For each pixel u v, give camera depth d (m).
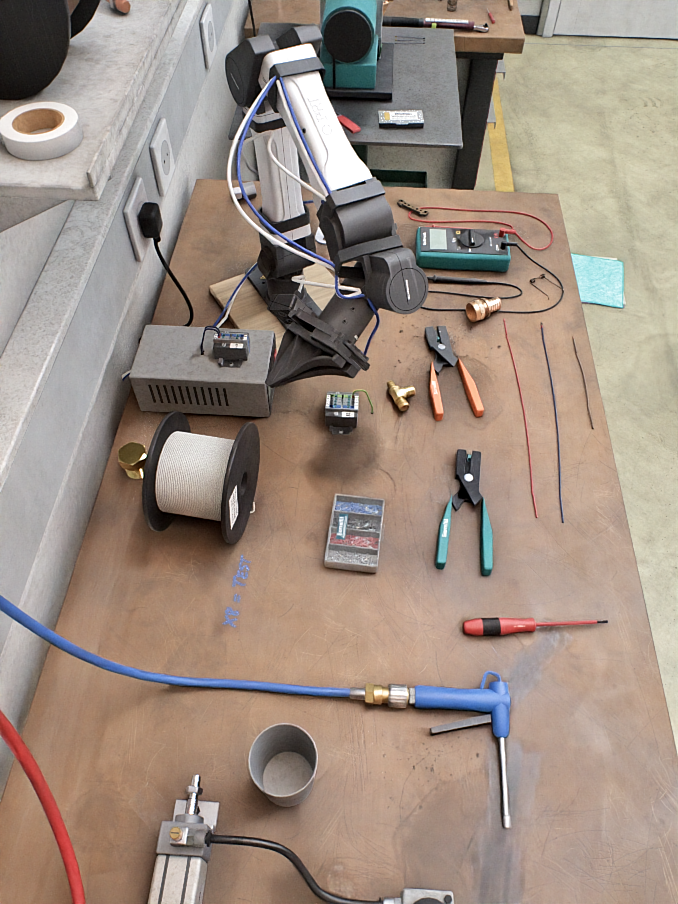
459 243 1.269
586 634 0.872
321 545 0.942
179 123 1.187
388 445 1.043
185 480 0.858
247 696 0.823
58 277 0.822
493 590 0.906
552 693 0.828
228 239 1.329
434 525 0.962
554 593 0.904
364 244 0.823
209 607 0.888
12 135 0.514
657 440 2.190
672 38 3.821
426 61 1.653
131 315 1.154
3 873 0.715
